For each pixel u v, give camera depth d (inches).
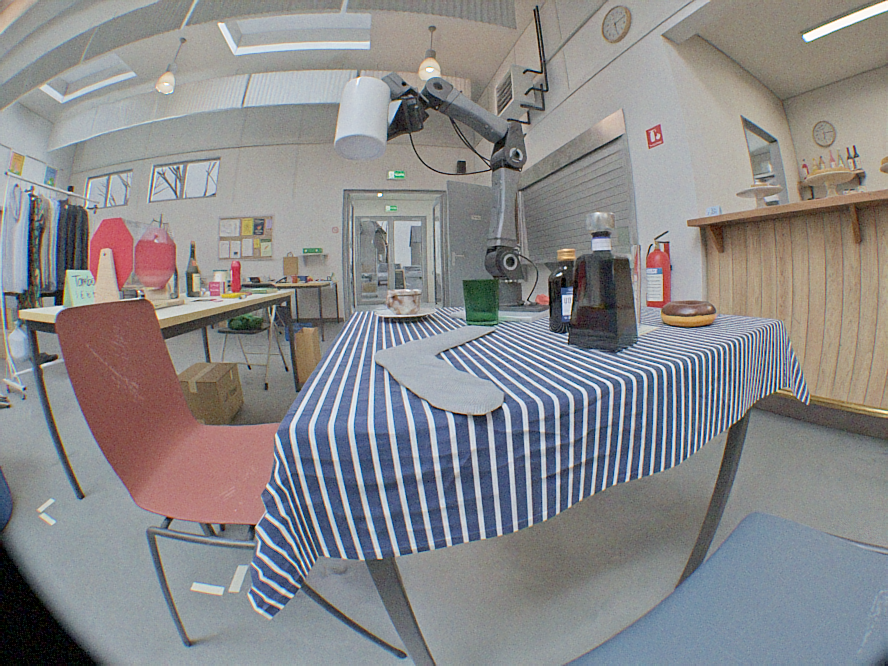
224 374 52.77
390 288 321.44
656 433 11.17
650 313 25.68
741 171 76.80
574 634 14.51
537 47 136.24
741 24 64.45
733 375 13.49
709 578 7.88
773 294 49.75
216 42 107.04
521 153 29.98
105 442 8.17
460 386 10.45
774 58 74.91
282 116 189.39
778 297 48.58
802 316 43.01
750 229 55.00
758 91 90.41
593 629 14.72
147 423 14.17
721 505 16.54
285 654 8.30
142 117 110.55
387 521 7.35
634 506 32.63
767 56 75.36
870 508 11.92
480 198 181.01
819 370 37.91
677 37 67.70
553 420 9.76
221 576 14.19
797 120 95.94
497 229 29.31
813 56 64.07
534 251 156.73
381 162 215.15
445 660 12.00
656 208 79.73
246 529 23.31
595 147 102.51
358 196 297.95
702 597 6.88
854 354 31.21
